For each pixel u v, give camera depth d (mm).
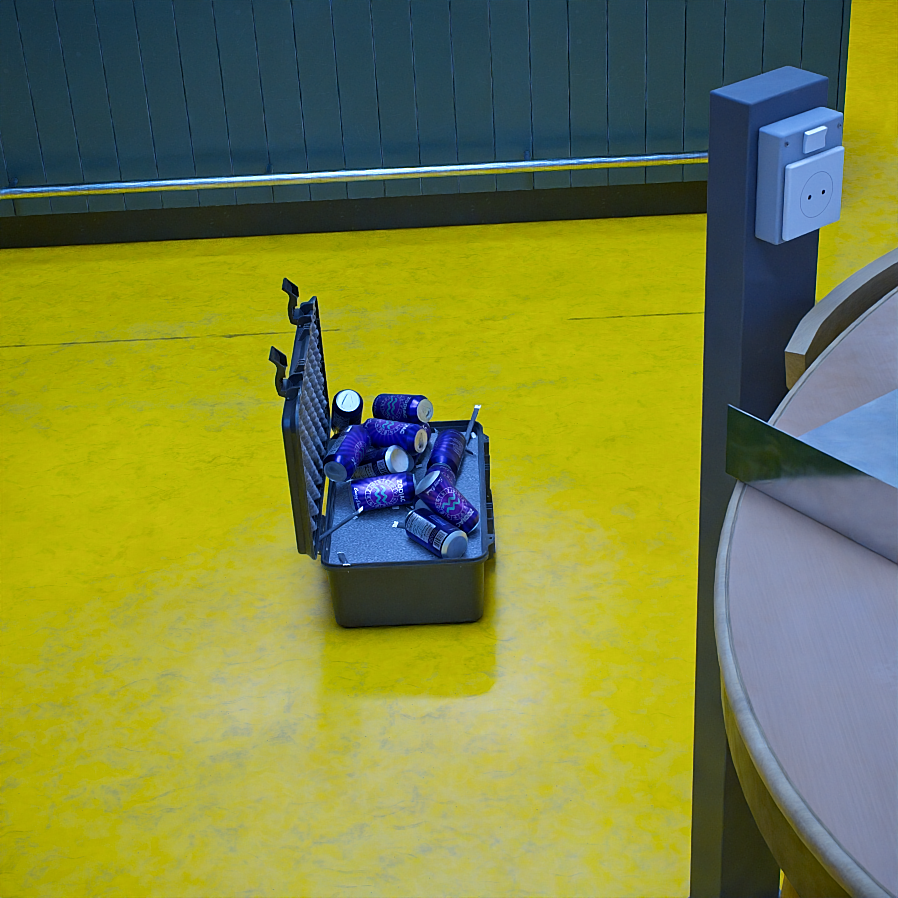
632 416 3712
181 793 2743
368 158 4541
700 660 2190
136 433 3762
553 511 3402
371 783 2740
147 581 3265
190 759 2814
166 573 3285
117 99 4456
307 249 4576
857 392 1696
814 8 4348
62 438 3760
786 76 1848
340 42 4384
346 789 2731
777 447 1508
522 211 4637
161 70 4418
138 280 4460
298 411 2880
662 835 2605
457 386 3871
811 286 1958
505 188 4586
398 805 2693
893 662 1327
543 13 4350
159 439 3734
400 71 4423
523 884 2532
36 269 4555
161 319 4252
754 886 2388
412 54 4402
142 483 3578
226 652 3059
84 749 2849
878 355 1760
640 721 2837
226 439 3719
